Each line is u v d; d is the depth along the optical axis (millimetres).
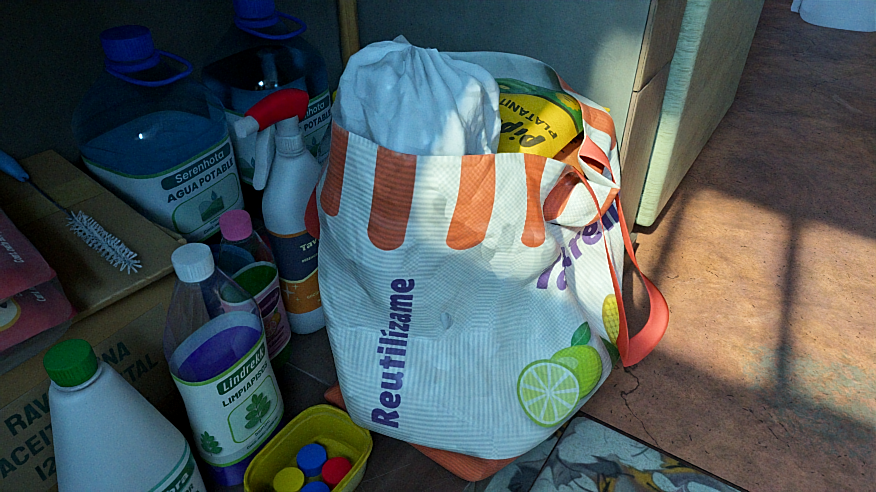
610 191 622
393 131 472
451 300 576
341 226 540
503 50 798
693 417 795
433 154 476
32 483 551
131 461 483
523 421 611
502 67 794
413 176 475
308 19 952
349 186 515
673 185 1061
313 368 760
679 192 1221
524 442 612
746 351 888
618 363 867
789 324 932
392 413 592
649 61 722
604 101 758
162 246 583
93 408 449
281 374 753
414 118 469
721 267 1038
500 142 620
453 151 481
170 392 656
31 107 764
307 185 695
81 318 515
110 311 560
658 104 841
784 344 899
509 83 714
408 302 558
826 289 996
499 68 796
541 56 773
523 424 611
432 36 845
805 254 1068
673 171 1011
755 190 1230
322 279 599
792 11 2160
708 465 740
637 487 716
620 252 723
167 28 883
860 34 1976
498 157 505
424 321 584
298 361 769
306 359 772
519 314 636
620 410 803
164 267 559
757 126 1453
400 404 588
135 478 490
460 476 640
